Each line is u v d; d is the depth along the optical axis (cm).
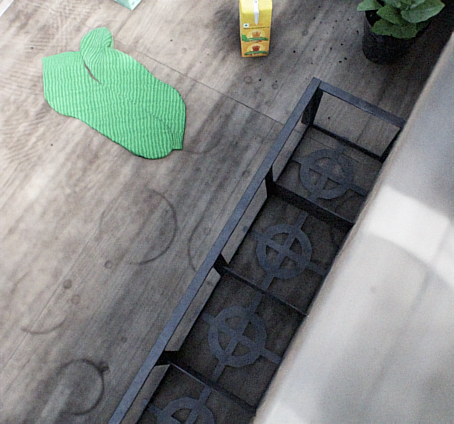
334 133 61.2
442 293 13.1
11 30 69.2
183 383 53.8
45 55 67.6
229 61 66.3
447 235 13.6
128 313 56.3
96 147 63.0
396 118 52.5
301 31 67.4
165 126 62.5
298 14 68.3
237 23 68.2
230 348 54.4
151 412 52.6
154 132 62.2
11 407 53.6
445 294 13.1
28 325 56.3
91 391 53.9
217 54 66.7
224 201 60.2
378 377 12.5
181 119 63.2
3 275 58.2
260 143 62.4
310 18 68.0
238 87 65.0
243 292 56.6
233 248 58.3
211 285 57.0
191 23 68.5
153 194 60.7
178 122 63.1
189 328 55.6
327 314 13.1
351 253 13.6
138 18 69.0
